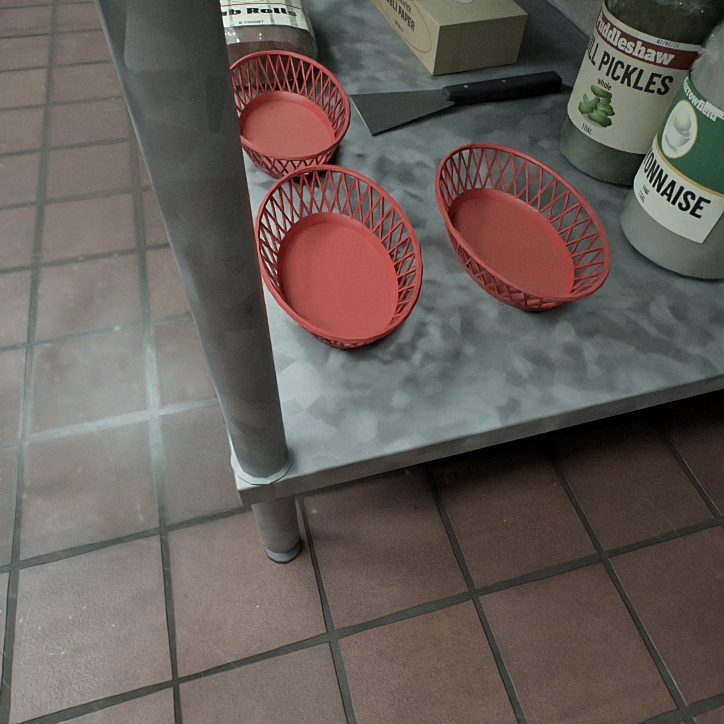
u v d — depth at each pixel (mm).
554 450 726
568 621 606
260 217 559
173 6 179
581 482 701
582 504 684
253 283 292
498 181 659
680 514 681
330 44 887
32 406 740
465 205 662
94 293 859
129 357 791
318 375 516
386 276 590
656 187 570
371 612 604
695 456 728
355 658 578
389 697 559
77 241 924
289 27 766
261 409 376
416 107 771
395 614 604
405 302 524
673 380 525
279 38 753
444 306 570
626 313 573
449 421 491
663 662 585
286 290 573
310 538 649
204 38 193
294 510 549
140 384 765
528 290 512
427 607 609
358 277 587
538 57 884
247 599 608
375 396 504
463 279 593
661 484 703
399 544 648
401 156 718
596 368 530
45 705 546
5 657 568
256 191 668
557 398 509
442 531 659
